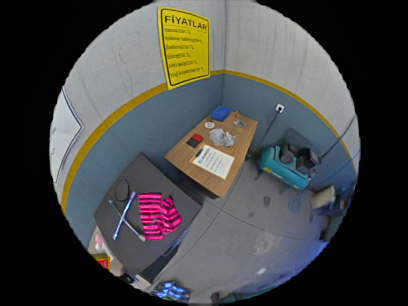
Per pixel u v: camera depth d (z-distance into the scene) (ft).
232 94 3.389
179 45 0.976
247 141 2.735
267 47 1.158
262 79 2.196
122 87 0.783
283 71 1.481
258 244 2.252
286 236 2.028
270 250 1.804
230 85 3.121
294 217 2.587
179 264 1.769
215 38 1.354
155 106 1.520
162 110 1.718
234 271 1.392
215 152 2.493
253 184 4.216
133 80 0.868
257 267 1.253
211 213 3.505
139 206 1.034
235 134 2.918
